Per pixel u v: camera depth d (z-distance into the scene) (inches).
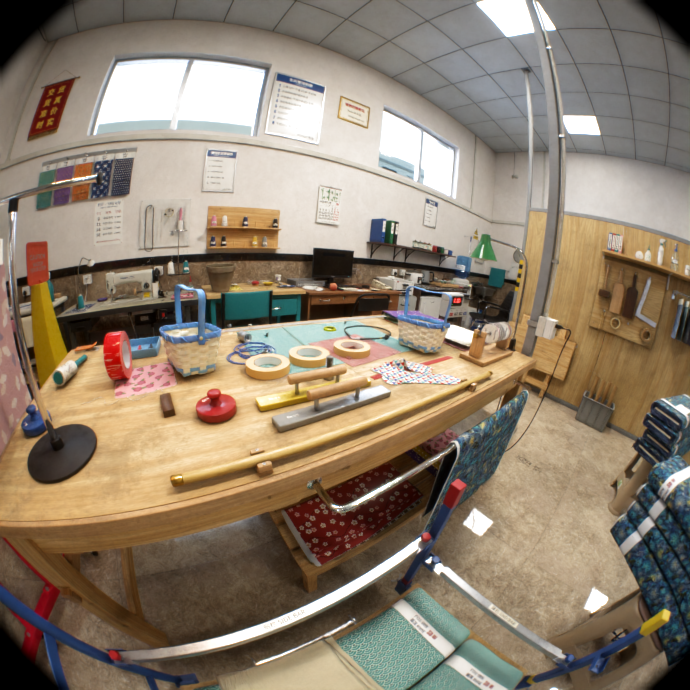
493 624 22.57
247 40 57.41
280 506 18.09
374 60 85.14
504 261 191.49
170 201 74.12
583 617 17.72
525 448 64.64
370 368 32.34
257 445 17.66
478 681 10.61
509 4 27.32
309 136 94.04
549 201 34.85
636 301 59.62
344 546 30.66
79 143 41.40
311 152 97.02
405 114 114.62
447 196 154.21
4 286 7.78
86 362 23.90
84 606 7.38
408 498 39.08
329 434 18.39
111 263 67.90
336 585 30.86
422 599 22.09
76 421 14.56
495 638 20.13
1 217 28.36
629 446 59.74
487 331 38.99
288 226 105.72
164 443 15.76
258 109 79.95
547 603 23.29
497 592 27.97
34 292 31.21
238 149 80.99
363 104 100.08
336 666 13.75
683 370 45.58
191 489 12.81
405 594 24.87
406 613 20.39
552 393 92.99
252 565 31.90
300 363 30.60
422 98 115.66
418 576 32.71
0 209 26.58
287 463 16.45
